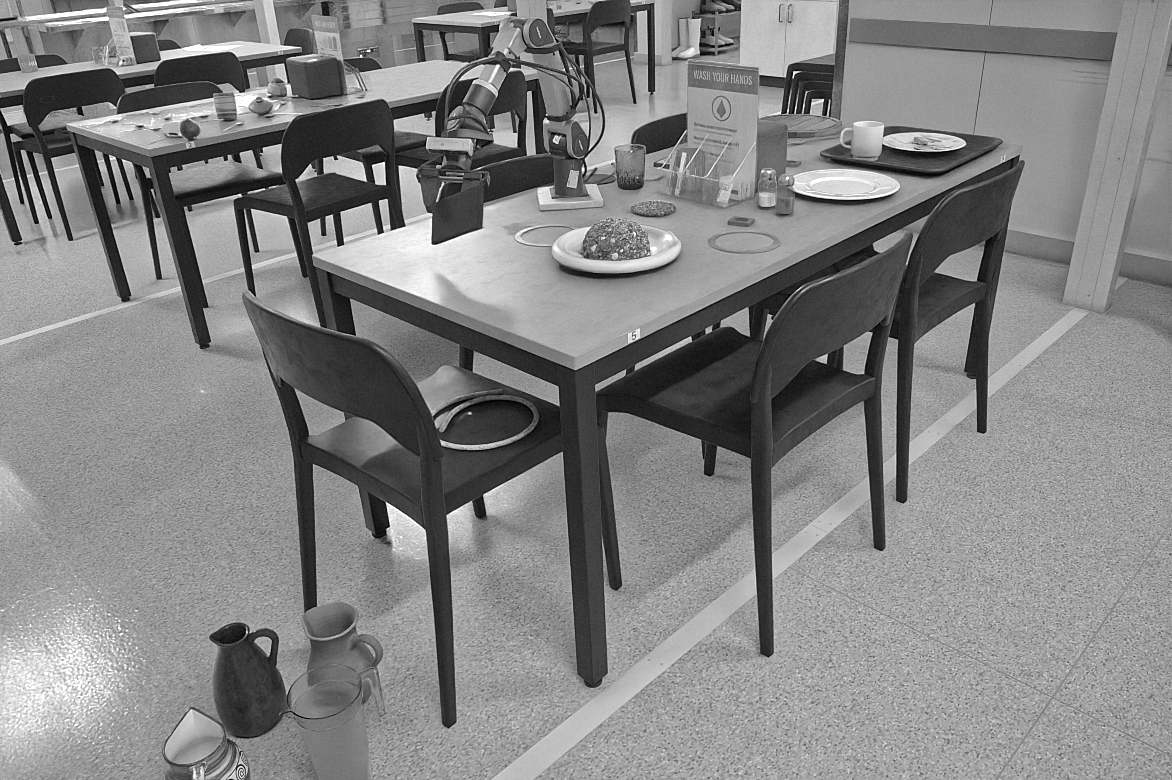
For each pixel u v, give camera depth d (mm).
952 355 3052
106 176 5838
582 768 1635
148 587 2134
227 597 2092
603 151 5850
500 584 2098
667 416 1872
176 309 3708
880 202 2121
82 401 3006
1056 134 3606
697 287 1689
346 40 8031
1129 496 2299
